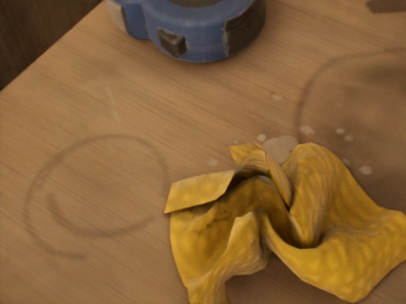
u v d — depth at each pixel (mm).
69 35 504
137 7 469
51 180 435
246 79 469
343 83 460
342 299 378
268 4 506
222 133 445
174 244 400
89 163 440
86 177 435
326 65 470
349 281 365
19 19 627
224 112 455
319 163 403
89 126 457
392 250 381
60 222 418
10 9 614
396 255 382
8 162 446
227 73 473
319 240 388
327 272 364
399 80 458
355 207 407
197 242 394
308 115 448
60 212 422
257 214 379
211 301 362
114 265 400
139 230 411
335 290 367
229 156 435
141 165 436
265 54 480
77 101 469
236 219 383
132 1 467
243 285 387
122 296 389
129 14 474
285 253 369
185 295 386
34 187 434
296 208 367
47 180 436
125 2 468
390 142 432
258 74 470
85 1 683
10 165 444
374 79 459
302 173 389
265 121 448
